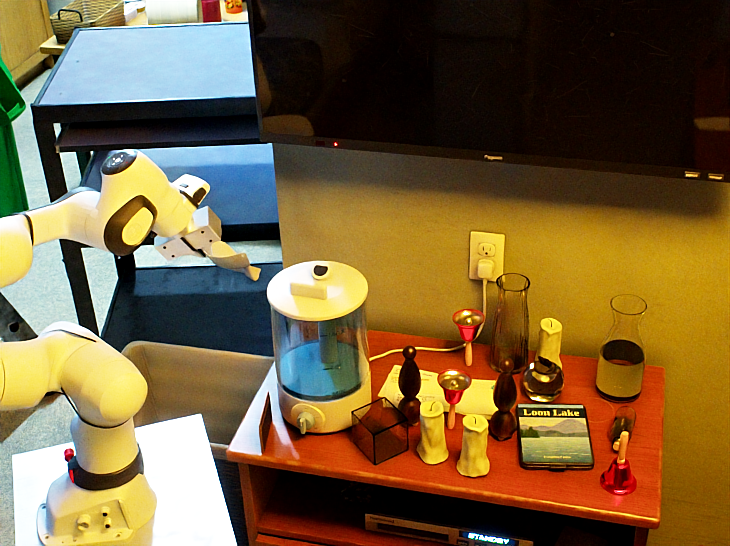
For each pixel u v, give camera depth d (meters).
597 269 2.132
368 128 1.971
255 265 3.636
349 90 1.939
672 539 2.471
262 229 2.923
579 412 2.043
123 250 1.837
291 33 1.907
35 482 2.089
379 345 2.269
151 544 1.944
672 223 2.036
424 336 2.334
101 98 2.745
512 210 2.109
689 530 2.443
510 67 1.837
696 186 1.983
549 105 1.856
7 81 3.840
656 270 2.100
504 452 1.980
